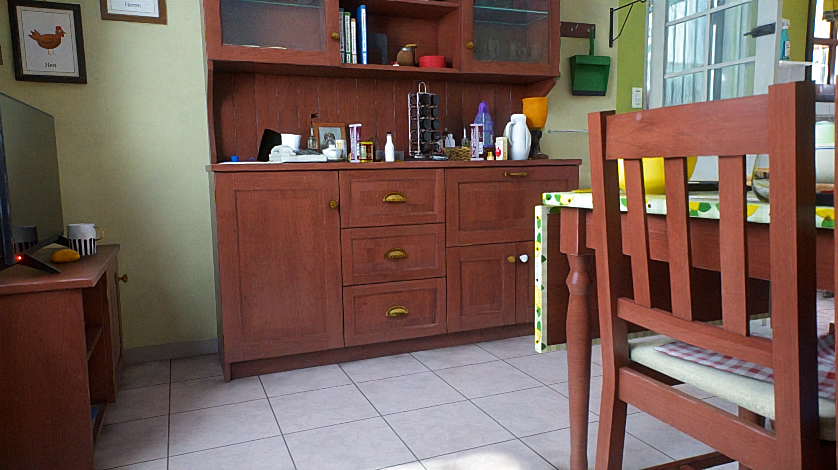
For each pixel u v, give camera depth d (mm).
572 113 3356
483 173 2657
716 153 862
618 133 1057
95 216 2495
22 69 2340
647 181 1290
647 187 1304
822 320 3089
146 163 2549
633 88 3494
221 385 2303
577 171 2850
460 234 2641
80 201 2469
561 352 2622
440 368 2441
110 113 2481
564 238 1510
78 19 2393
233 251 2274
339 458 1703
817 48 6926
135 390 2276
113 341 2002
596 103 3412
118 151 2505
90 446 1594
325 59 2496
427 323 2627
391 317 2551
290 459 1704
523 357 2562
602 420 1187
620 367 1159
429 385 2254
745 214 849
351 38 2595
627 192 1061
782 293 799
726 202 870
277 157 2379
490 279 2722
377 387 2244
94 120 2462
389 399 2126
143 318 2601
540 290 1575
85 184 2470
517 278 2776
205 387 2287
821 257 940
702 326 939
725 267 891
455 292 2658
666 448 1732
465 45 2735
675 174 945
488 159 2704
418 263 2581
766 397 914
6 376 1507
